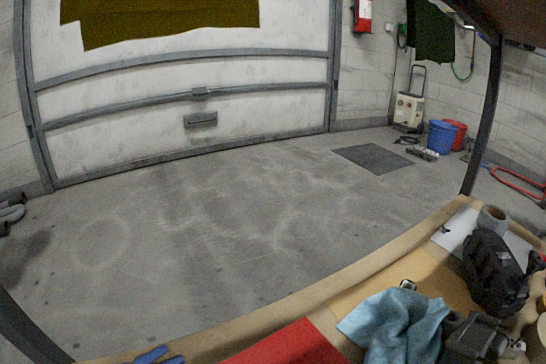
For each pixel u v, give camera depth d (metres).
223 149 1.820
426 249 0.518
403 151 1.884
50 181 1.220
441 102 2.168
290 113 1.974
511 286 0.290
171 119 1.542
